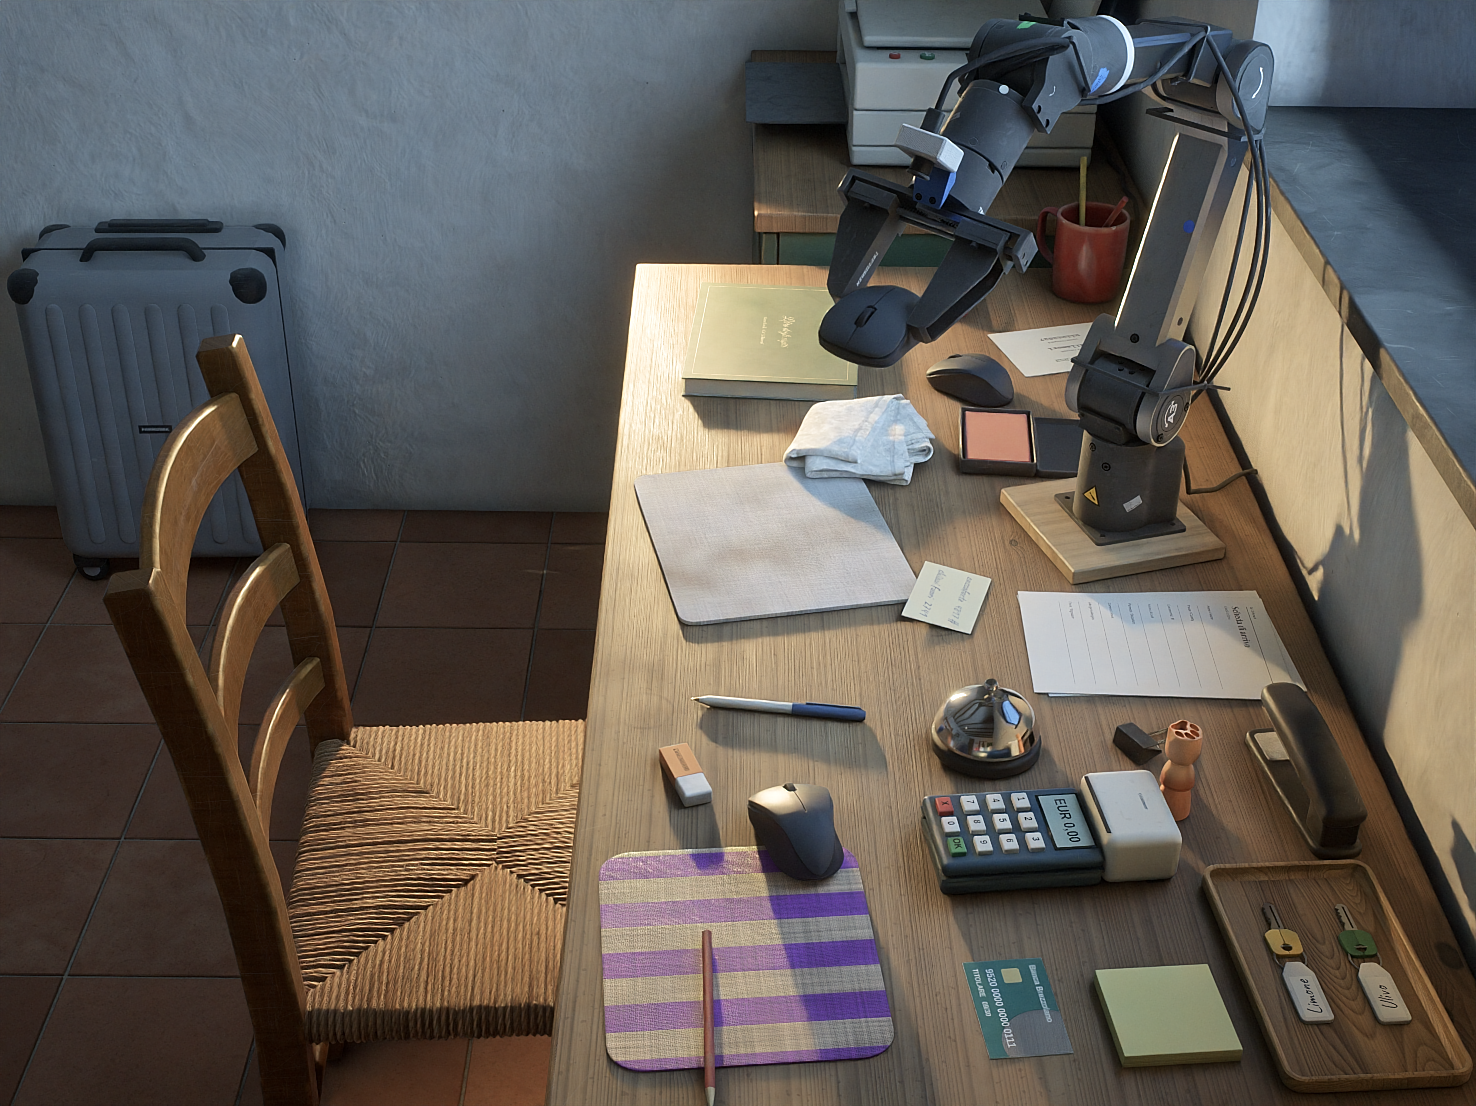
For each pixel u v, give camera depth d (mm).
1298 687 1446
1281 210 1725
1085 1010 1238
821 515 1756
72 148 2895
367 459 3179
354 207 2942
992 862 1315
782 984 1253
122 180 2922
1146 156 2345
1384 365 1451
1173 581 1676
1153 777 1375
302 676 1844
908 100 2335
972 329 2108
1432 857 1386
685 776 1420
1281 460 1764
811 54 2776
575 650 2885
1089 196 2314
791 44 2805
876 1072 1191
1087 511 1712
